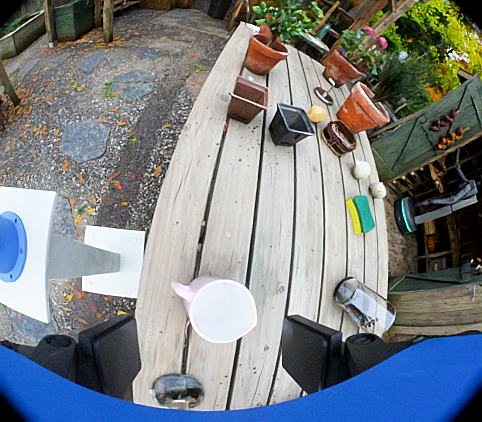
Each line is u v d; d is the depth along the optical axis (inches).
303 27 10.97
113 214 35.24
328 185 15.03
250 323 6.66
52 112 32.46
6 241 4.47
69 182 32.25
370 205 17.22
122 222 35.52
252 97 12.84
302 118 13.03
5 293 4.22
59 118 33.47
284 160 13.81
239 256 10.43
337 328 11.47
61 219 29.40
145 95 45.94
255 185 12.16
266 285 10.50
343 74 20.80
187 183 10.52
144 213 38.17
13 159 24.27
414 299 46.61
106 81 42.01
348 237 14.32
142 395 5.80
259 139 13.51
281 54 13.25
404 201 75.60
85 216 32.36
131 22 55.51
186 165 10.80
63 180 31.58
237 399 7.50
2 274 4.33
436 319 32.90
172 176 10.29
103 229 32.96
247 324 6.70
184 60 56.49
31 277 5.89
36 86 29.57
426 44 171.58
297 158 14.45
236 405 7.30
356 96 15.53
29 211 6.80
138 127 42.60
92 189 34.53
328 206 14.28
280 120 12.04
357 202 14.48
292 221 12.46
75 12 24.08
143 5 61.67
